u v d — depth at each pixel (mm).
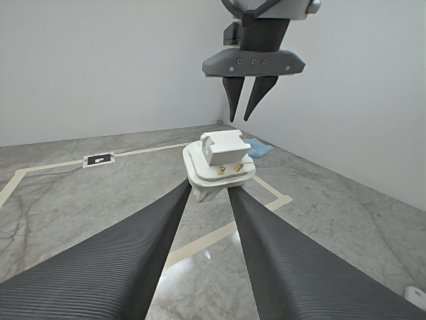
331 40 324
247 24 130
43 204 257
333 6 304
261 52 161
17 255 186
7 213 237
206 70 171
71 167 356
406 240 239
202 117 689
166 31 409
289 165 431
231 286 172
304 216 269
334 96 355
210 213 262
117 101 476
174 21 401
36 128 429
